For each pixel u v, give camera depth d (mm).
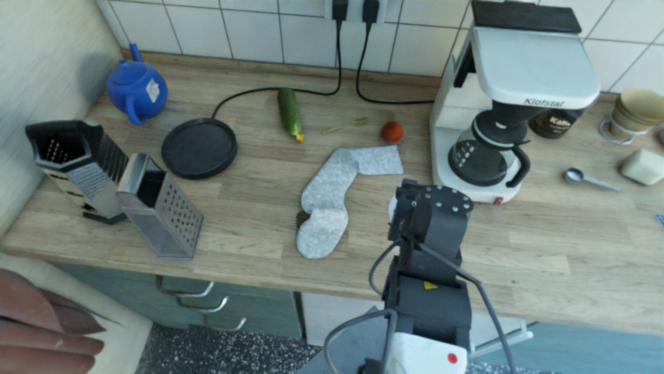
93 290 1039
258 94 987
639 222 778
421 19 856
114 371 1187
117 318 1172
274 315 1053
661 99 851
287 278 698
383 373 284
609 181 838
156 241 661
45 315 688
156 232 630
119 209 746
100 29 955
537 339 915
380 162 850
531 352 1055
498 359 1212
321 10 867
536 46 614
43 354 757
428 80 994
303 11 875
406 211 480
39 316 679
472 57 649
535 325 808
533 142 903
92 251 724
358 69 907
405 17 856
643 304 679
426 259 362
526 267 717
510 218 780
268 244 738
